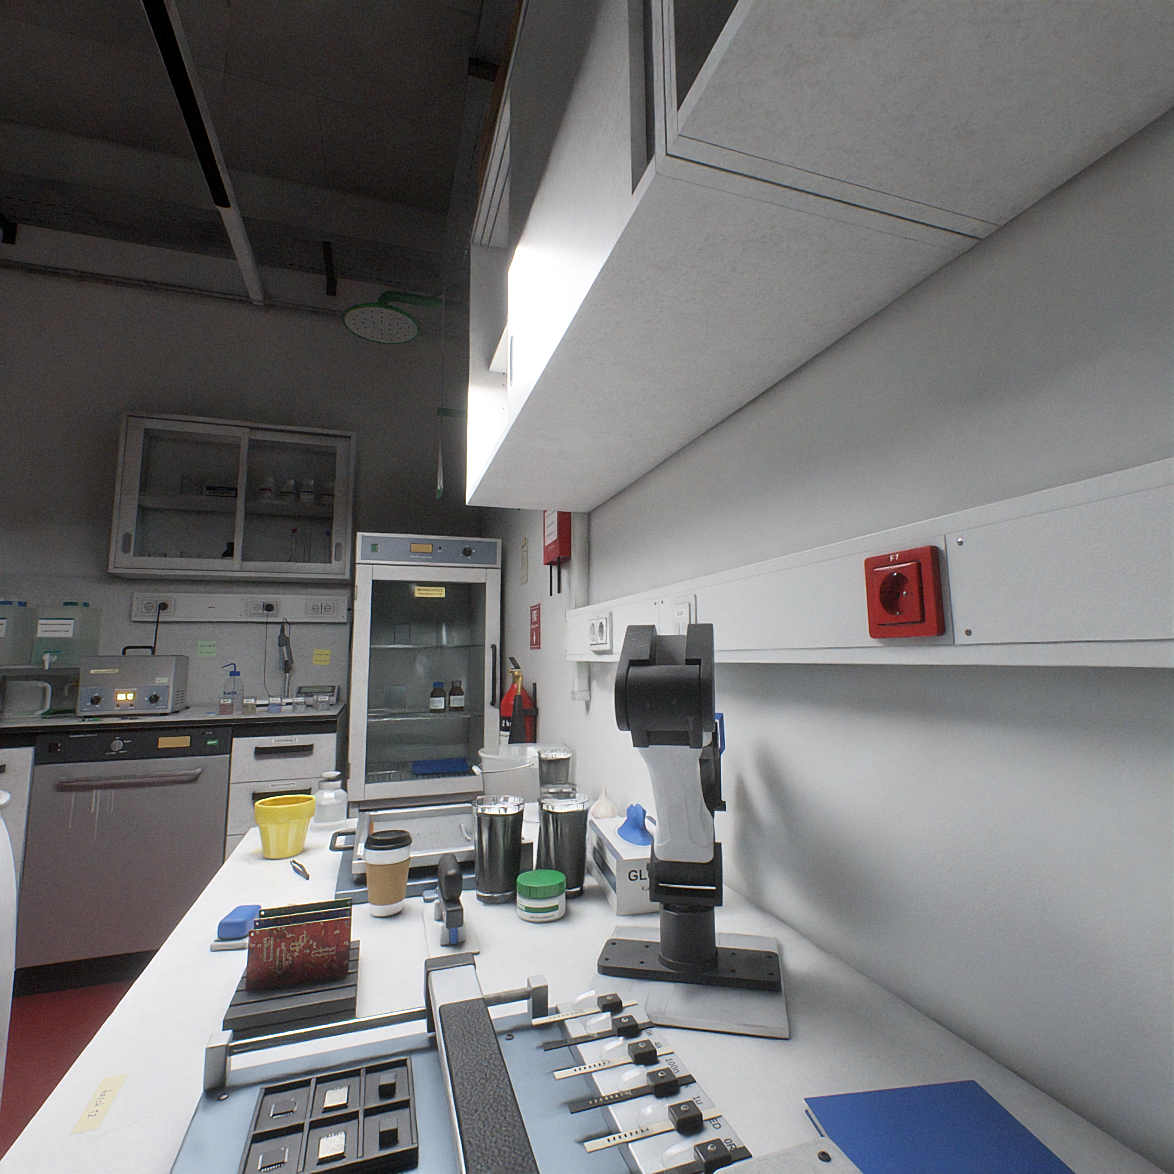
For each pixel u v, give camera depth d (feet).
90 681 7.938
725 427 3.462
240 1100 1.583
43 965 7.064
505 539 9.540
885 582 1.967
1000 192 1.770
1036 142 1.598
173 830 7.424
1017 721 1.832
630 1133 1.389
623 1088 1.542
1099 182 1.667
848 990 2.238
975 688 1.964
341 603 10.464
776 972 2.239
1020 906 1.806
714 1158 1.292
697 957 2.260
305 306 11.198
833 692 2.575
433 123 10.501
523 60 3.624
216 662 9.943
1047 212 1.797
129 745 7.393
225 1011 2.152
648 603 3.765
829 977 2.330
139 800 7.355
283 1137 1.436
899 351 2.300
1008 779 1.852
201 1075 1.821
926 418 2.176
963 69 1.395
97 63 9.378
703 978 2.228
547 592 7.037
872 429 2.416
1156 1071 1.483
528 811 4.894
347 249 10.771
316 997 2.108
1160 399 1.519
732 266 2.093
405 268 11.315
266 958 2.195
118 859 7.219
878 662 2.028
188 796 7.515
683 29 1.611
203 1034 2.021
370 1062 1.726
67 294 10.277
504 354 5.165
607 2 2.187
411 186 11.896
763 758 3.024
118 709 7.992
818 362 2.732
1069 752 1.692
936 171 1.690
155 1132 1.603
